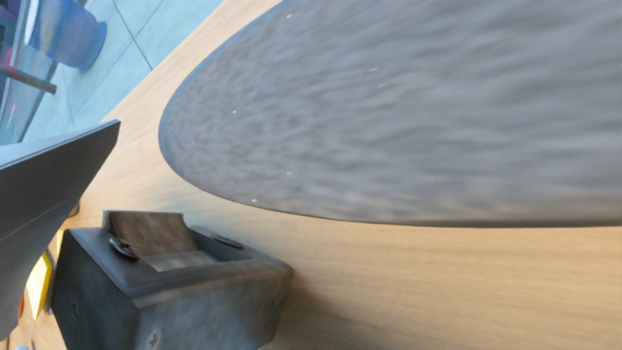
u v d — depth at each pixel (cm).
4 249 5.8
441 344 6.5
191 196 11.1
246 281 6.2
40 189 5.5
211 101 6.4
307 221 8.0
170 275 5.0
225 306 5.8
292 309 8.1
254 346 7.4
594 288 5.6
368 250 7.1
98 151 6.5
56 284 6.3
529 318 5.9
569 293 5.8
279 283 7.4
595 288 5.6
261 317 7.2
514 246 6.0
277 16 5.6
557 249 5.8
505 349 6.1
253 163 5.3
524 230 6.0
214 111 6.3
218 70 6.4
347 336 7.4
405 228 6.8
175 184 11.9
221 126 6.0
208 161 6.1
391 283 6.9
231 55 6.2
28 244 6.5
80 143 5.6
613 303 5.6
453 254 6.4
